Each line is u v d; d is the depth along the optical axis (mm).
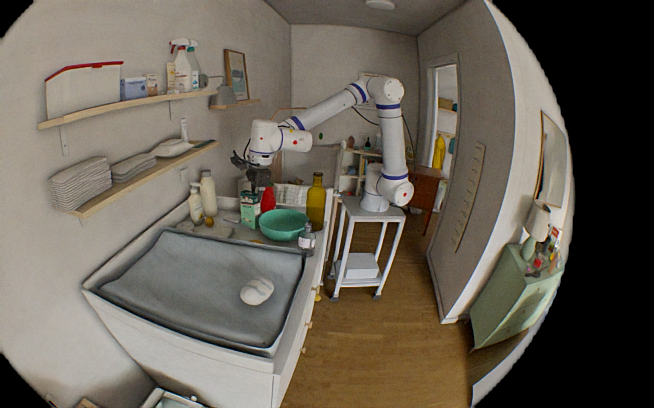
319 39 2940
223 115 1654
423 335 1382
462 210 1584
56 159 599
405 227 2849
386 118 1174
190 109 1286
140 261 938
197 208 1233
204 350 569
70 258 675
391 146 1241
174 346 620
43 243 563
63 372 480
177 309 695
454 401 619
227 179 1855
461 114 1607
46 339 478
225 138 1735
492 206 1121
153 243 1063
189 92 928
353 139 3302
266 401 696
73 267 685
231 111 1758
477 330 1063
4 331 271
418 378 1020
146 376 1005
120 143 871
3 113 346
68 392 429
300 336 946
